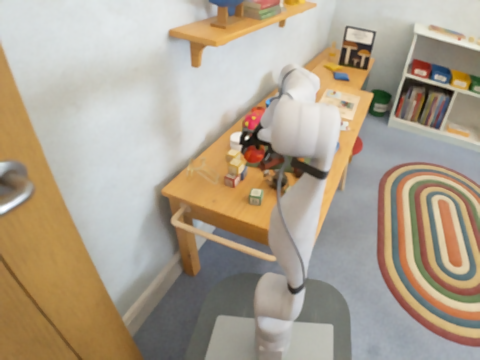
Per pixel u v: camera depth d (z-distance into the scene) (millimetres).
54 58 534
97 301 590
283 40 1692
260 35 1397
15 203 339
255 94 1535
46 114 547
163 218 1031
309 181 518
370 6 2537
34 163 404
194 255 1170
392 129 2650
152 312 1059
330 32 2709
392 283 1385
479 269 1544
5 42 447
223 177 1040
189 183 981
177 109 959
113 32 648
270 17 1129
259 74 1514
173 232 1115
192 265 1173
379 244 1568
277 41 1614
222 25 901
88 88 625
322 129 465
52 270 472
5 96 346
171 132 960
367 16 2582
